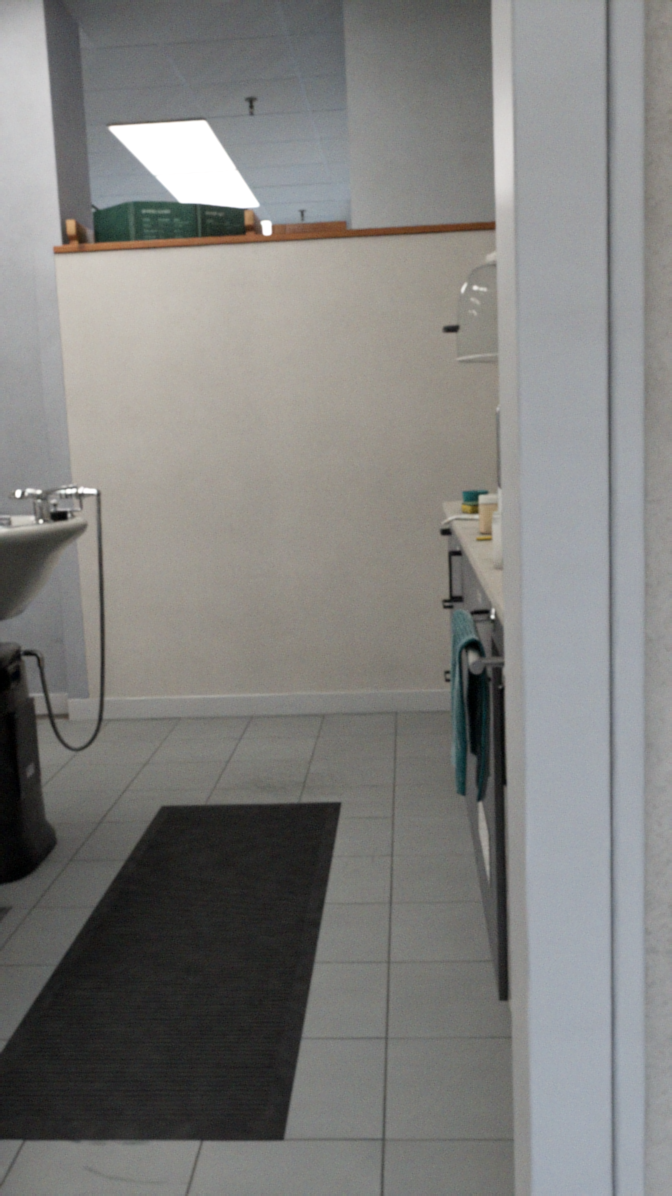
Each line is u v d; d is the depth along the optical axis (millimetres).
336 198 8491
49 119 4353
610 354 579
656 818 631
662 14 566
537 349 582
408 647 4472
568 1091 645
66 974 2376
